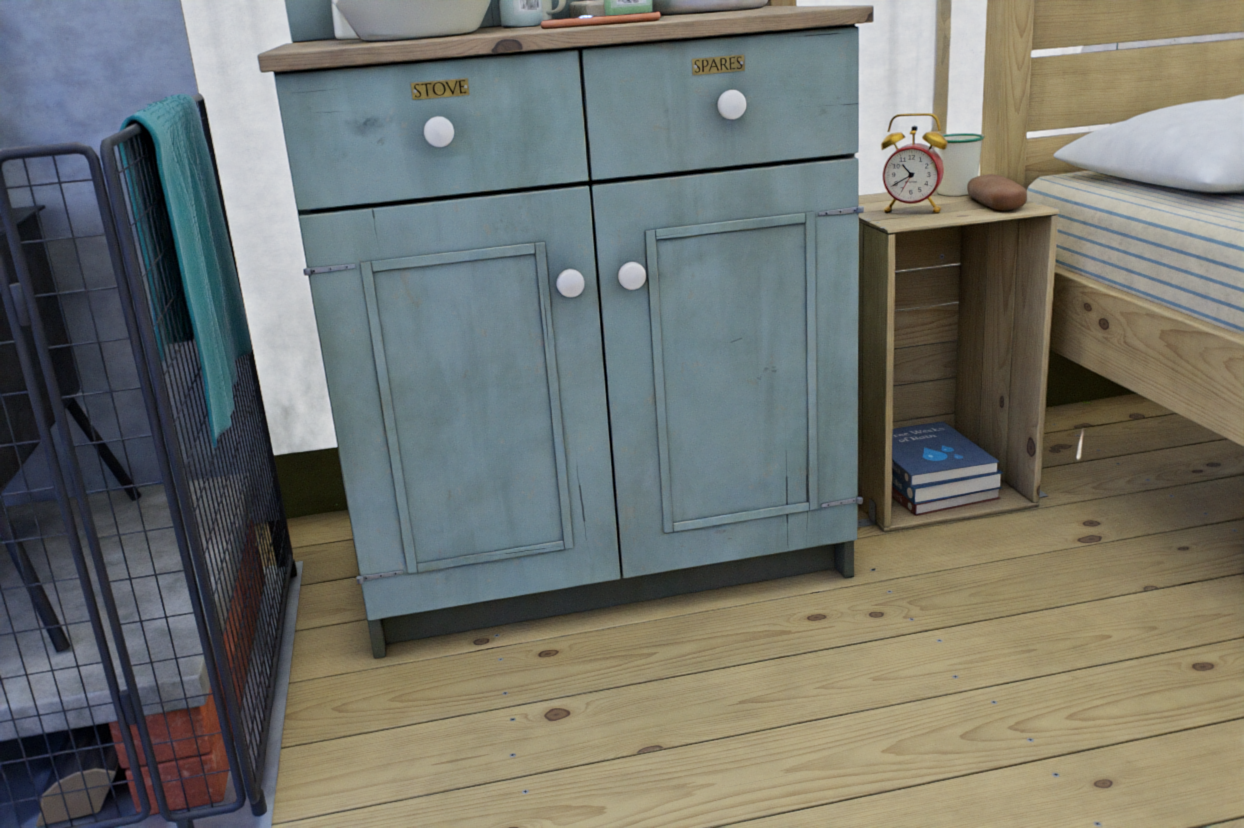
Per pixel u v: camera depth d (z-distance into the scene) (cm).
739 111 144.9
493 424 155.5
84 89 163.5
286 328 201.8
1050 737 138.4
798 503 169.6
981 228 200.5
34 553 162.5
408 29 142.1
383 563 159.1
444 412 153.5
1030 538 186.4
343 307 145.9
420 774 140.2
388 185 142.0
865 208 190.0
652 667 158.6
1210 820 123.4
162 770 134.2
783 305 158.6
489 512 159.8
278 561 178.8
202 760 134.9
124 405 179.7
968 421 215.4
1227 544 179.9
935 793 130.4
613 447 160.5
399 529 157.8
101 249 171.3
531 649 165.2
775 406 163.6
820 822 127.3
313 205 140.9
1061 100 202.7
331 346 147.3
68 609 146.0
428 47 136.3
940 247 208.2
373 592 160.2
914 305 211.1
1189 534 183.9
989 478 196.7
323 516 213.9
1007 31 194.3
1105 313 177.6
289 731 150.4
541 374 154.6
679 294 154.9
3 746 151.4
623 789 134.8
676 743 142.4
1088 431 226.7
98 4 160.3
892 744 139.2
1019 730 140.0
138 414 180.7
